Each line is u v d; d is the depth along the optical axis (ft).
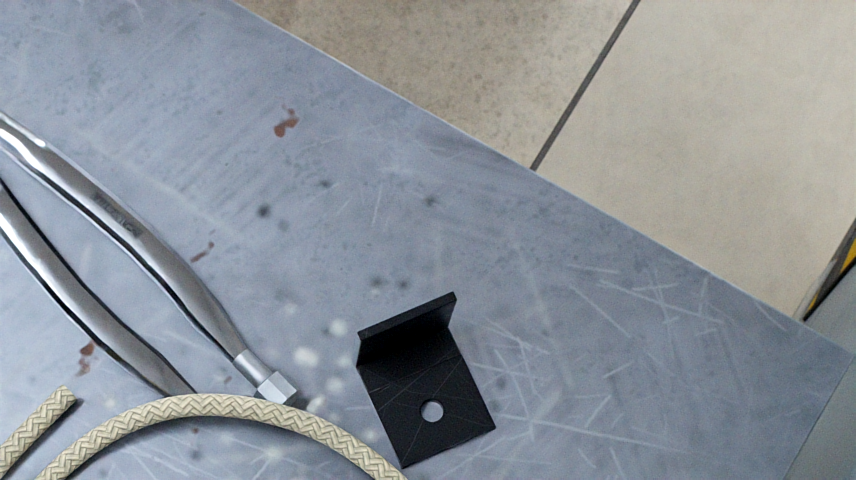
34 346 3.312
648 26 6.324
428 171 3.350
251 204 3.345
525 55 6.315
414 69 6.311
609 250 3.326
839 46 6.308
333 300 3.318
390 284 3.321
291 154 3.357
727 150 6.260
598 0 6.340
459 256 3.327
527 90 6.297
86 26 3.396
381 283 3.322
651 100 6.287
